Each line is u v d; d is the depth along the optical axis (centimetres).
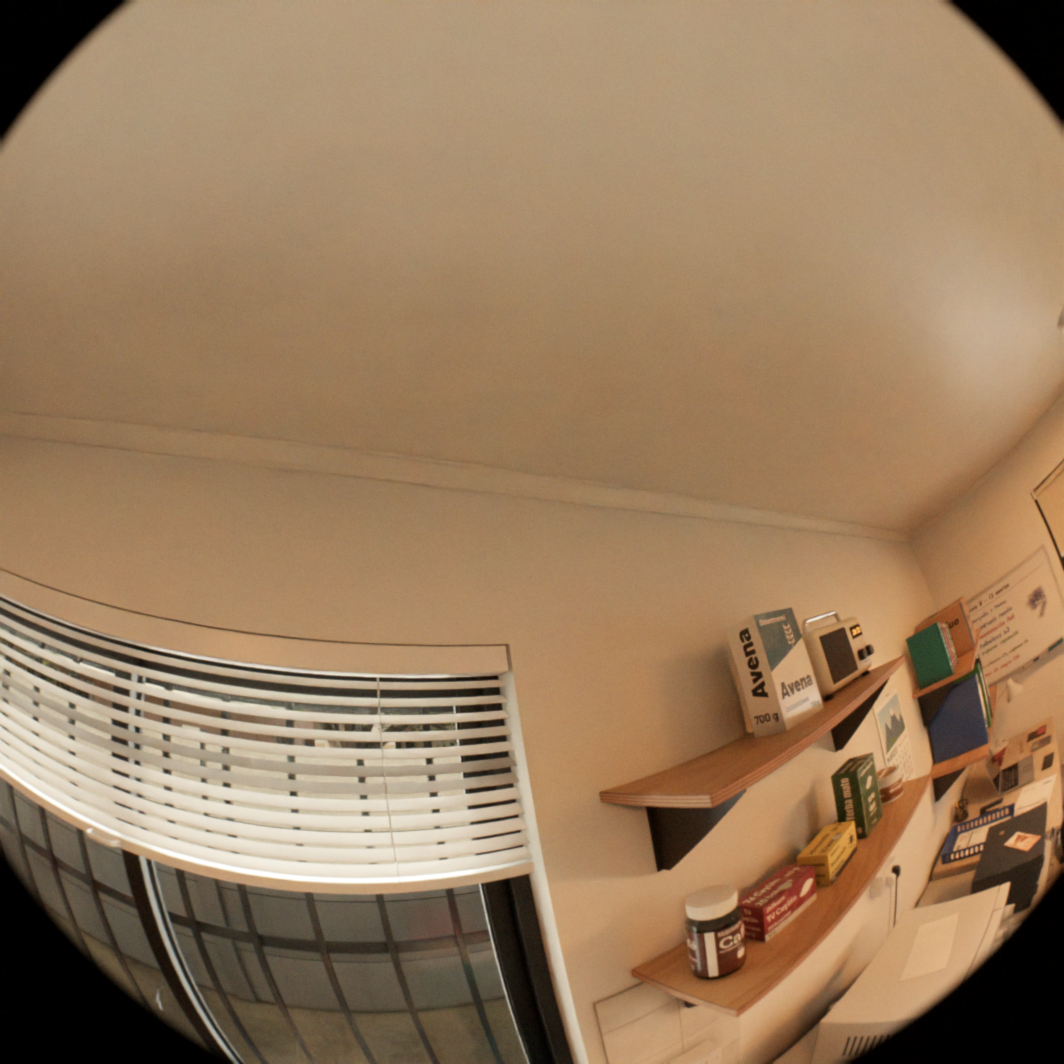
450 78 20.8
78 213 13.3
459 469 66.4
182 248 25.7
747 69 19.2
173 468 45.0
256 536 47.1
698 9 13.9
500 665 52.2
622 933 31.5
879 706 80.9
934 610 156.0
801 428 72.2
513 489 70.8
